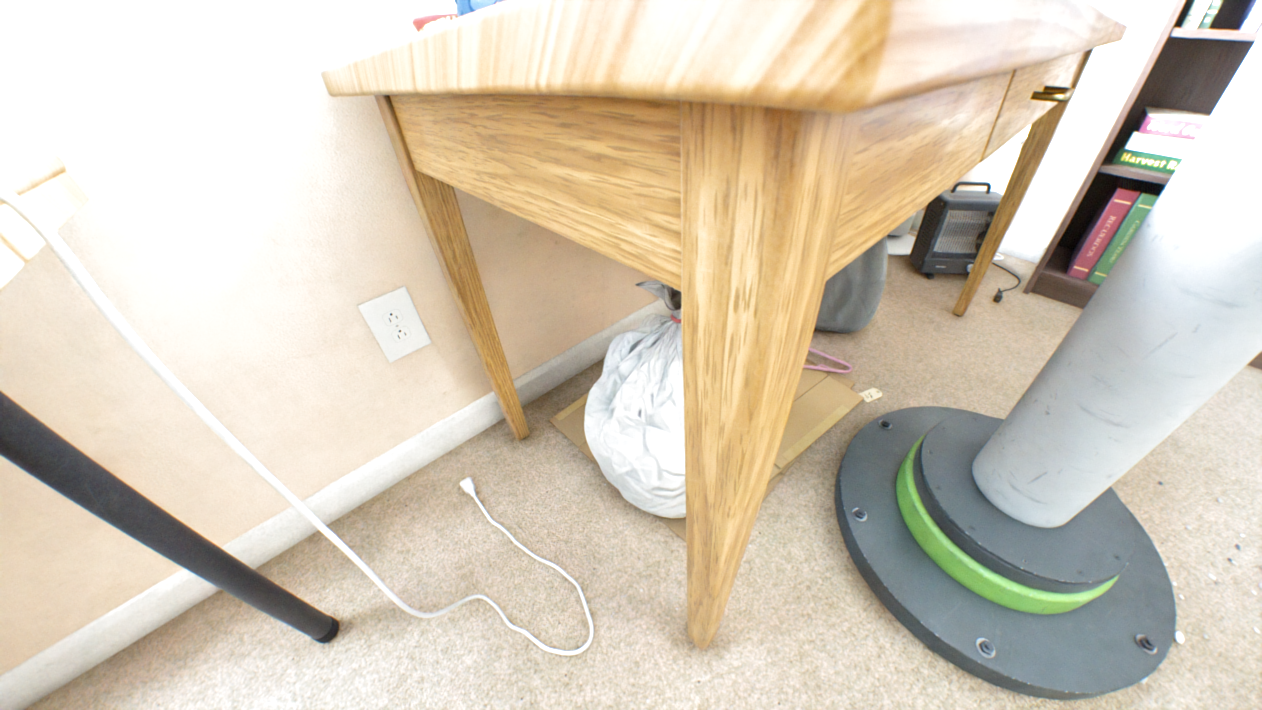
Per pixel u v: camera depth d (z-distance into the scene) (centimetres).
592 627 62.5
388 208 64.5
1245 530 61.2
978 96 28.4
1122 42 100.4
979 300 124.7
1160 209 34.9
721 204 16.5
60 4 33.3
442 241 61.4
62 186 28.2
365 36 52.2
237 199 50.7
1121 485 71.5
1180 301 33.6
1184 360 34.9
